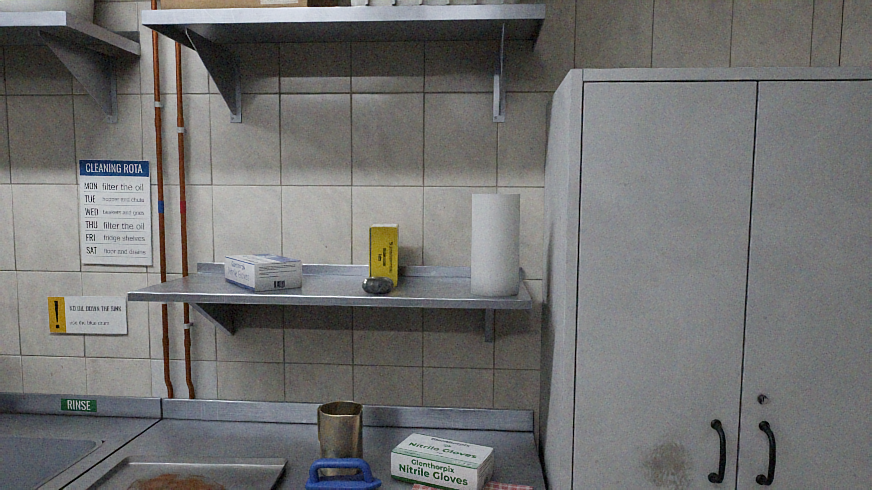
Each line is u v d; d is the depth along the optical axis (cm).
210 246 170.3
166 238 171.1
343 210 166.5
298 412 170.9
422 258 166.2
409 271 165.5
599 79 114.6
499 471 142.3
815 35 153.3
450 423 167.9
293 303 133.8
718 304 116.7
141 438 160.1
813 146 112.7
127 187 169.9
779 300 115.7
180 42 152.4
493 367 167.6
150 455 145.2
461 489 131.1
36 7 142.6
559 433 123.8
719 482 116.3
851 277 114.4
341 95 163.8
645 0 155.6
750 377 117.5
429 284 151.2
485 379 167.8
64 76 169.1
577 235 117.5
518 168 161.9
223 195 168.7
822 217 113.8
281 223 168.4
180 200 166.4
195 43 142.2
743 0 153.9
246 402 171.8
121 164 169.4
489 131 161.7
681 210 115.6
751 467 119.0
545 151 159.7
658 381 118.9
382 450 153.6
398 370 169.5
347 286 147.0
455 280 158.6
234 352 172.6
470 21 142.0
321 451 140.1
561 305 123.4
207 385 174.2
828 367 116.2
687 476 120.0
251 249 169.5
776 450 118.4
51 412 176.6
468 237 164.6
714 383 118.1
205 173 168.5
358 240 167.0
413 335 168.3
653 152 115.0
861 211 113.1
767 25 154.0
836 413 116.9
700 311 117.0
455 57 160.5
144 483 134.7
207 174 168.5
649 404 119.4
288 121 165.5
